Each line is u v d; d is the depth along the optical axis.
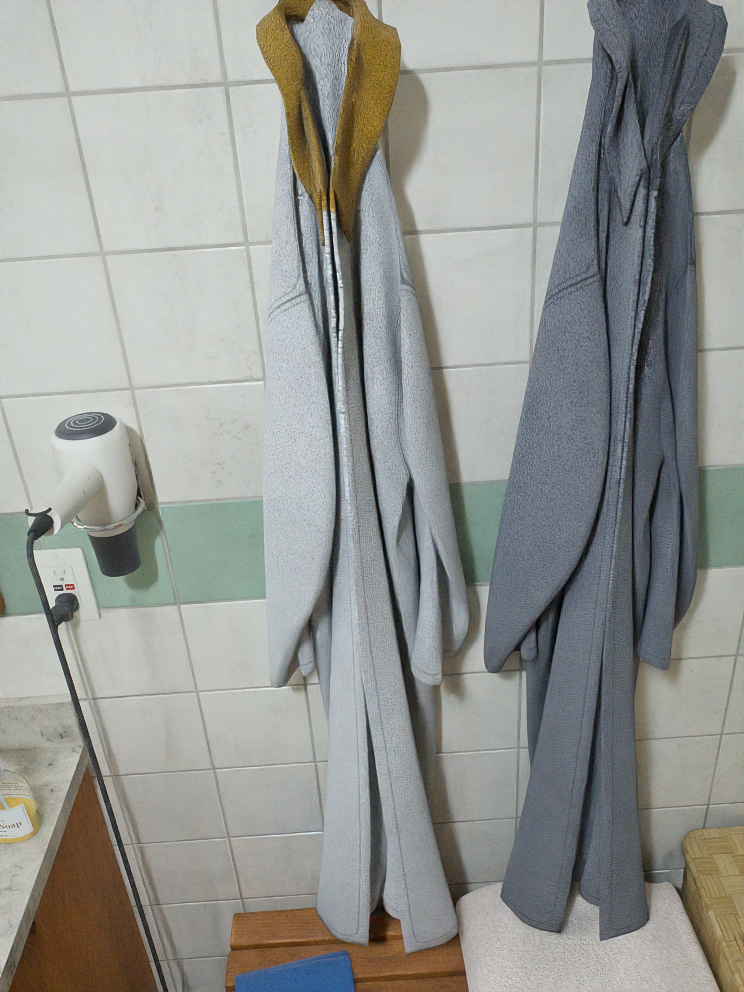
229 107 0.848
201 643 1.175
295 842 1.381
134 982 1.428
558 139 0.872
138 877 1.410
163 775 1.297
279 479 0.909
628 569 0.958
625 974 1.224
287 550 0.941
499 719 1.265
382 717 1.027
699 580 1.153
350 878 1.184
